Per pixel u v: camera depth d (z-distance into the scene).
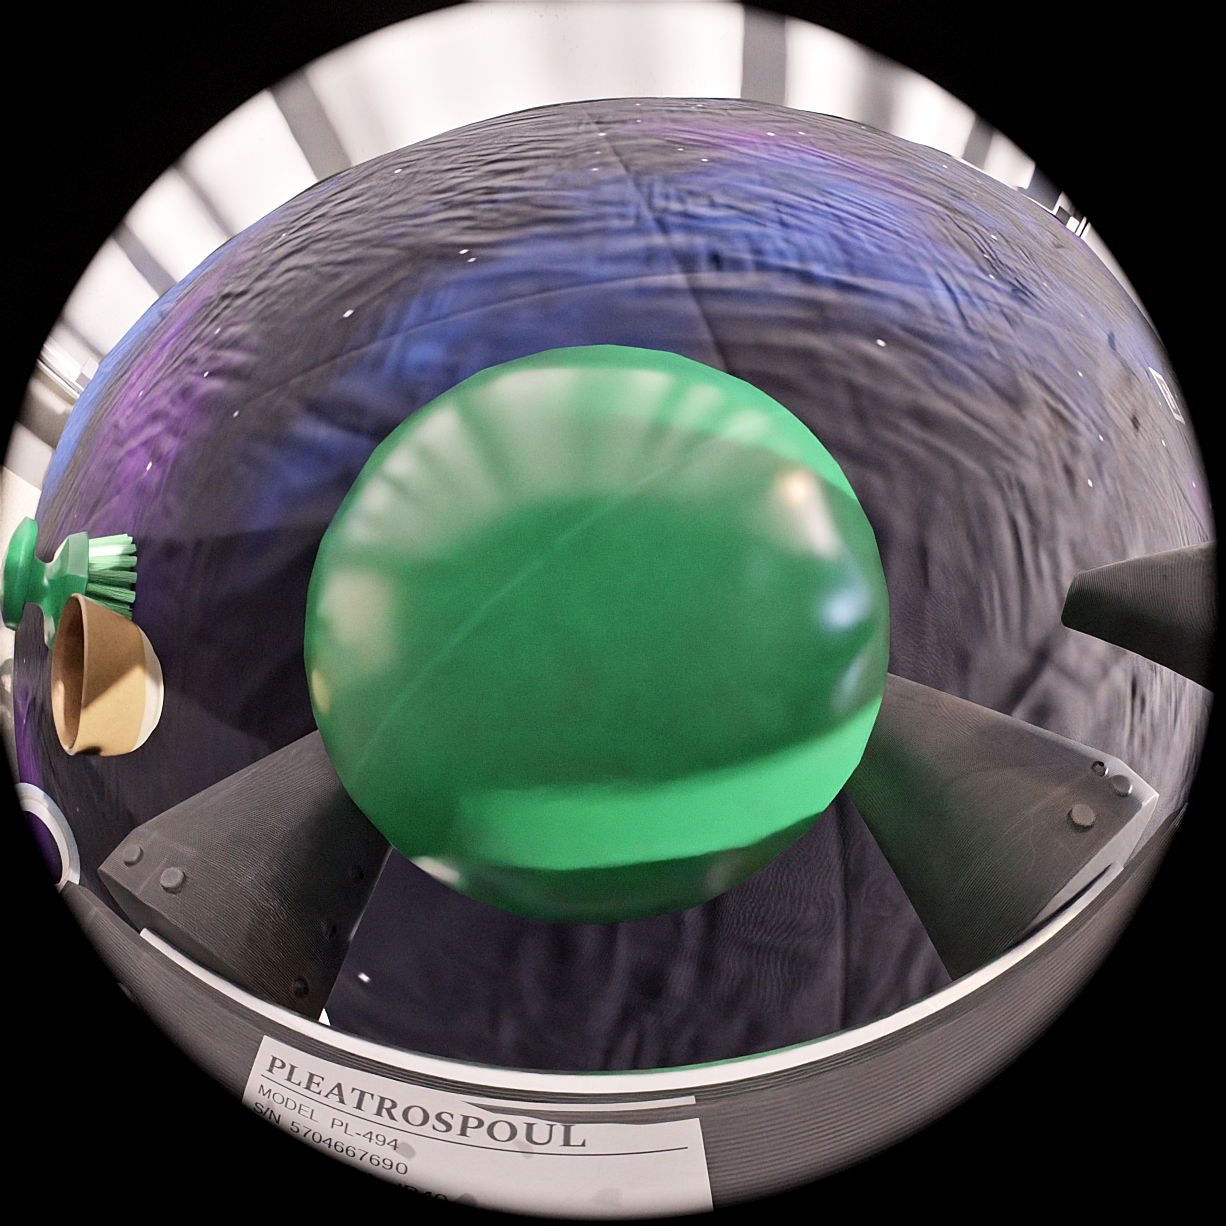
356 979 0.124
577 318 0.184
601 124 0.263
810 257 0.188
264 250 0.270
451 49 0.180
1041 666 0.129
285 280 0.236
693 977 0.119
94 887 0.132
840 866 0.124
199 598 0.171
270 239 0.277
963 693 0.132
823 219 0.200
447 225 0.222
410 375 0.186
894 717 0.064
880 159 0.238
